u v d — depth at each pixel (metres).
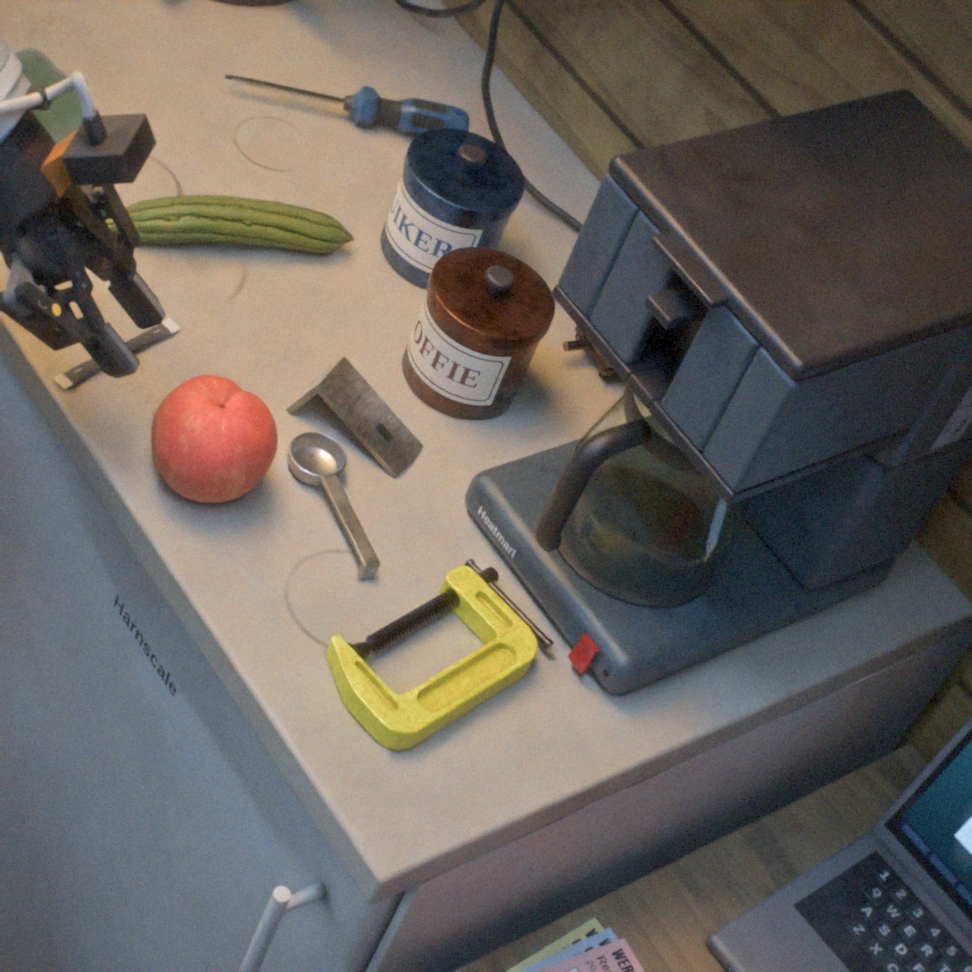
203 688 1.489
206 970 1.601
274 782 1.443
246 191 1.707
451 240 1.657
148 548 1.449
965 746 1.580
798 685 1.535
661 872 1.568
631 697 1.479
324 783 1.354
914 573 1.650
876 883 1.599
